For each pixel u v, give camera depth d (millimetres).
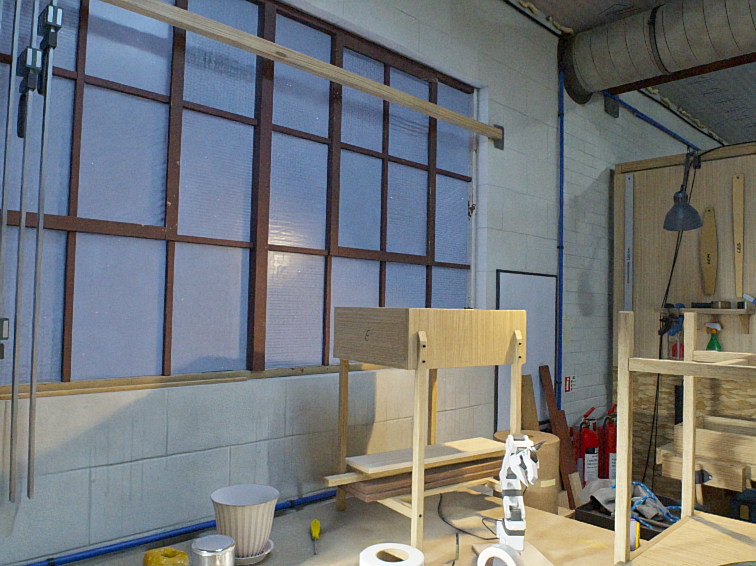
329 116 2410
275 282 2226
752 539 1325
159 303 1913
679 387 3514
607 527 2346
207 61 2040
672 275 3614
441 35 2770
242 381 2049
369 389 2420
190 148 1993
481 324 1823
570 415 3569
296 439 2164
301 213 2314
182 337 1965
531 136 3303
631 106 4177
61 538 1604
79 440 1644
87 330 1756
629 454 1219
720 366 1093
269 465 2081
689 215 2885
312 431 2215
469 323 1794
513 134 3177
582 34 3513
